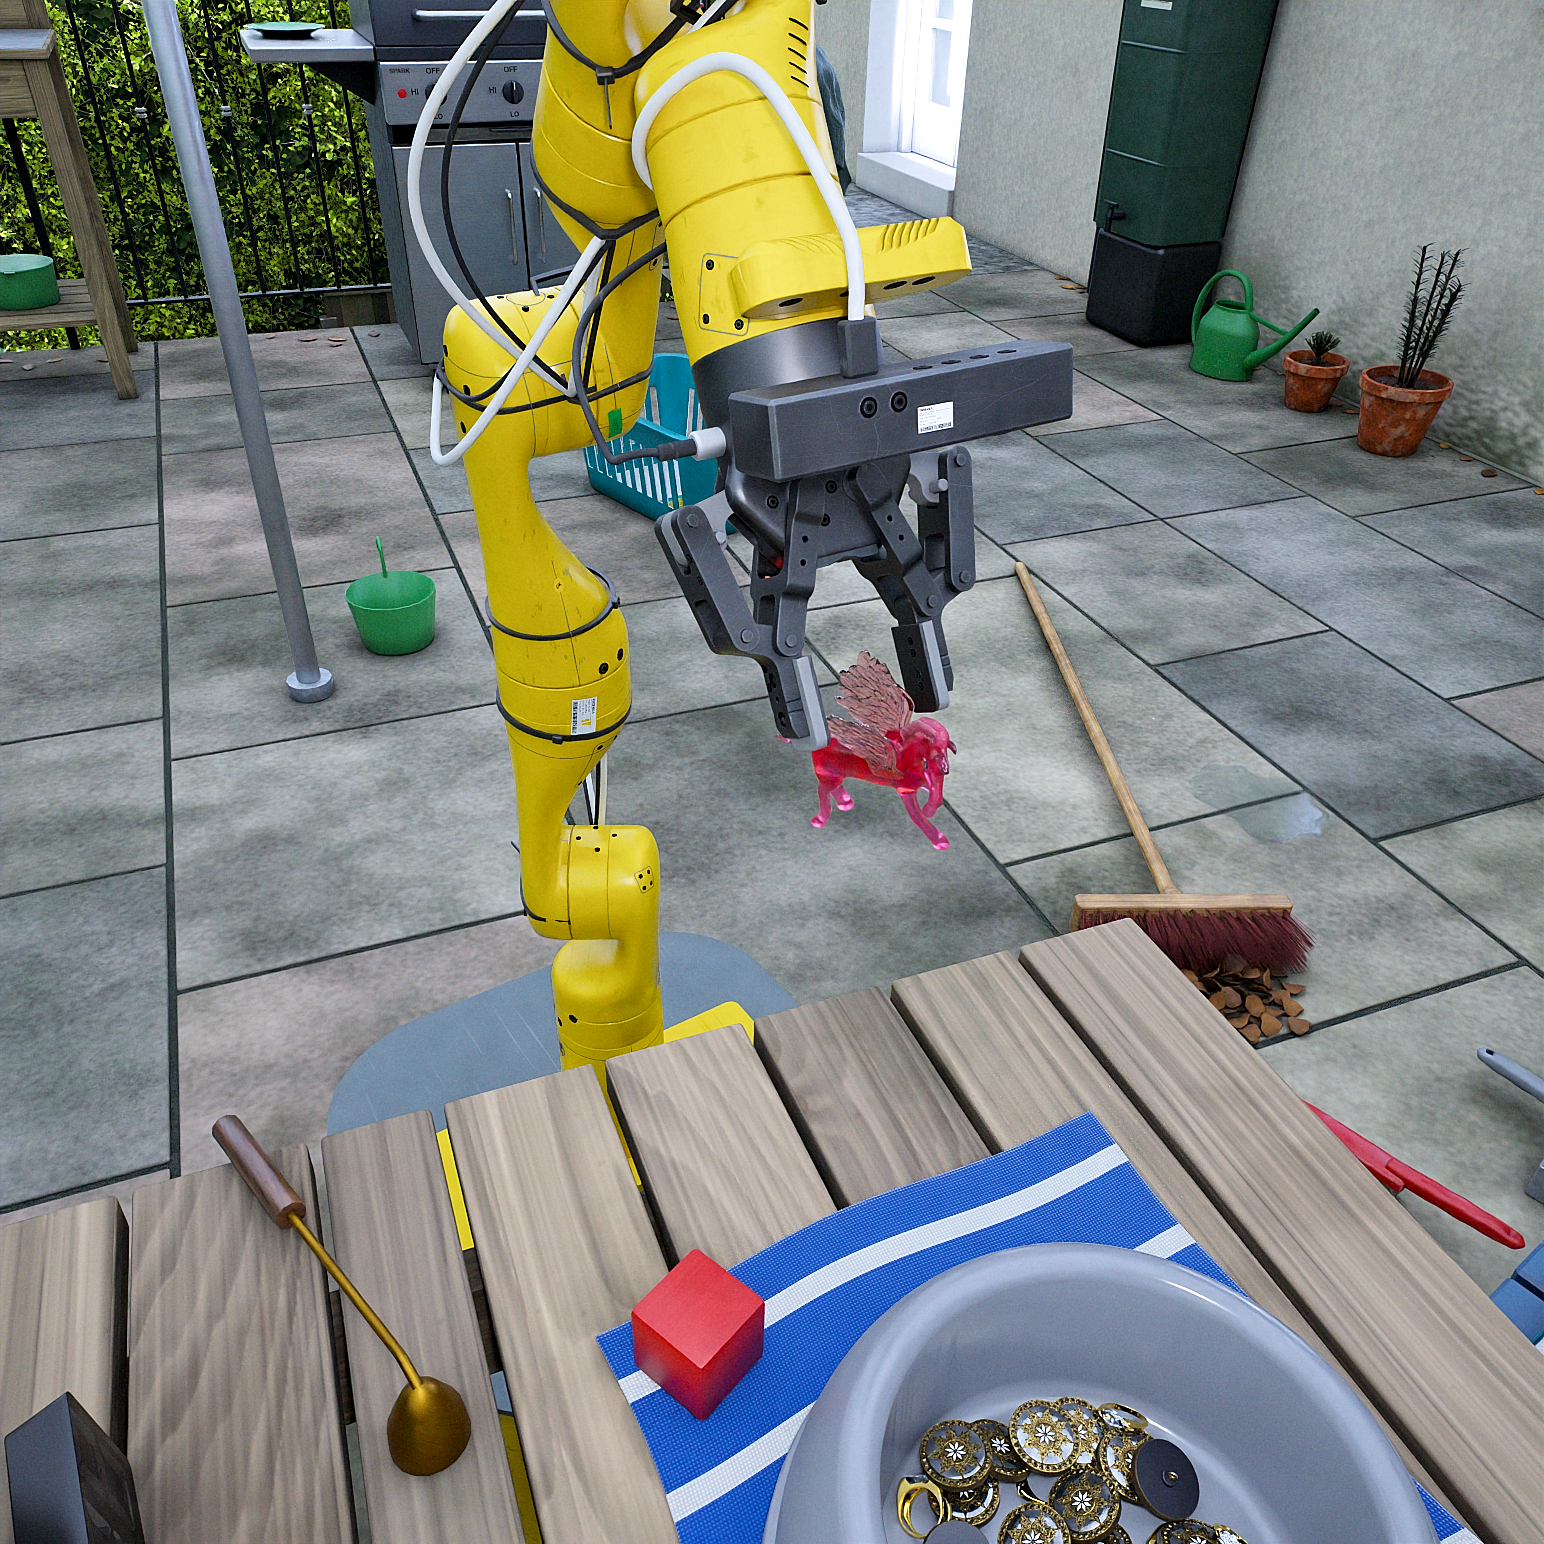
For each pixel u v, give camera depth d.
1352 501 3.243
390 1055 1.267
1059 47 4.822
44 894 1.912
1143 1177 0.626
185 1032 1.691
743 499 0.489
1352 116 3.665
